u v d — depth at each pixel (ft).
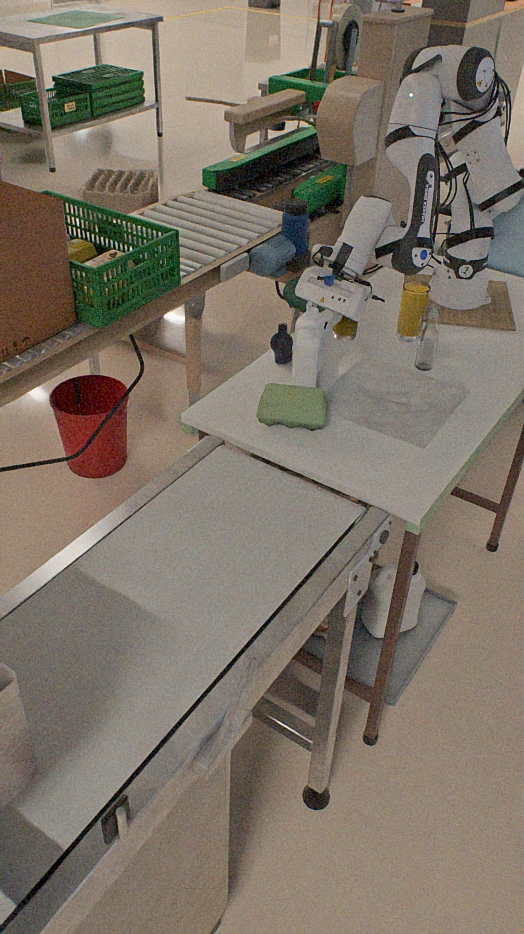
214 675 3.788
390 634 5.861
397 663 6.817
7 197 7.568
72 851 3.123
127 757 3.434
